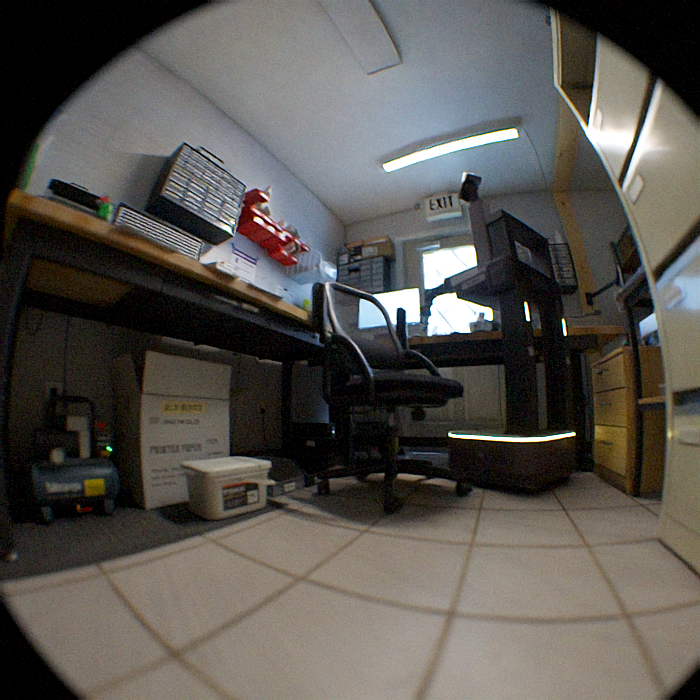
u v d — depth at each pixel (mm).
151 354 803
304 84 1171
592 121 481
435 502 1055
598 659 206
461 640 318
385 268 2555
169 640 257
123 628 243
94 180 701
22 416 566
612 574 392
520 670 234
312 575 525
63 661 124
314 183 2217
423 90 1240
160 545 541
